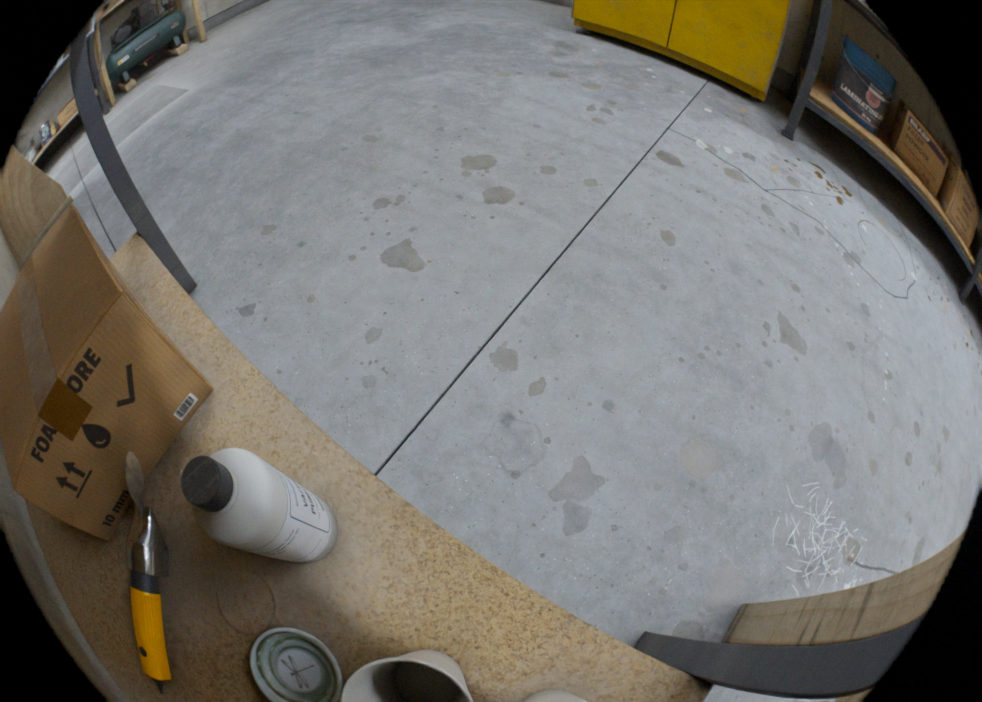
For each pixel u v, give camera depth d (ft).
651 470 2.008
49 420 0.769
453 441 2.095
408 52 4.561
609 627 1.624
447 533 1.269
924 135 2.300
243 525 0.779
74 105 4.315
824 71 3.910
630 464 2.027
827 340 2.403
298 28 5.782
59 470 0.834
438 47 4.629
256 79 4.513
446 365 2.307
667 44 4.406
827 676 0.413
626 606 1.672
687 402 2.192
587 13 4.669
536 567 1.785
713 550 1.779
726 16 3.488
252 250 2.765
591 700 0.975
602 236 2.804
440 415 2.163
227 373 1.542
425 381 2.258
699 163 3.347
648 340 2.390
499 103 3.743
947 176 2.308
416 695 0.983
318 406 2.178
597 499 1.943
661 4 3.926
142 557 0.993
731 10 3.365
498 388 2.240
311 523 1.044
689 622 1.601
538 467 2.028
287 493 0.930
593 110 3.727
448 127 3.499
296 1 7.519
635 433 2.109
